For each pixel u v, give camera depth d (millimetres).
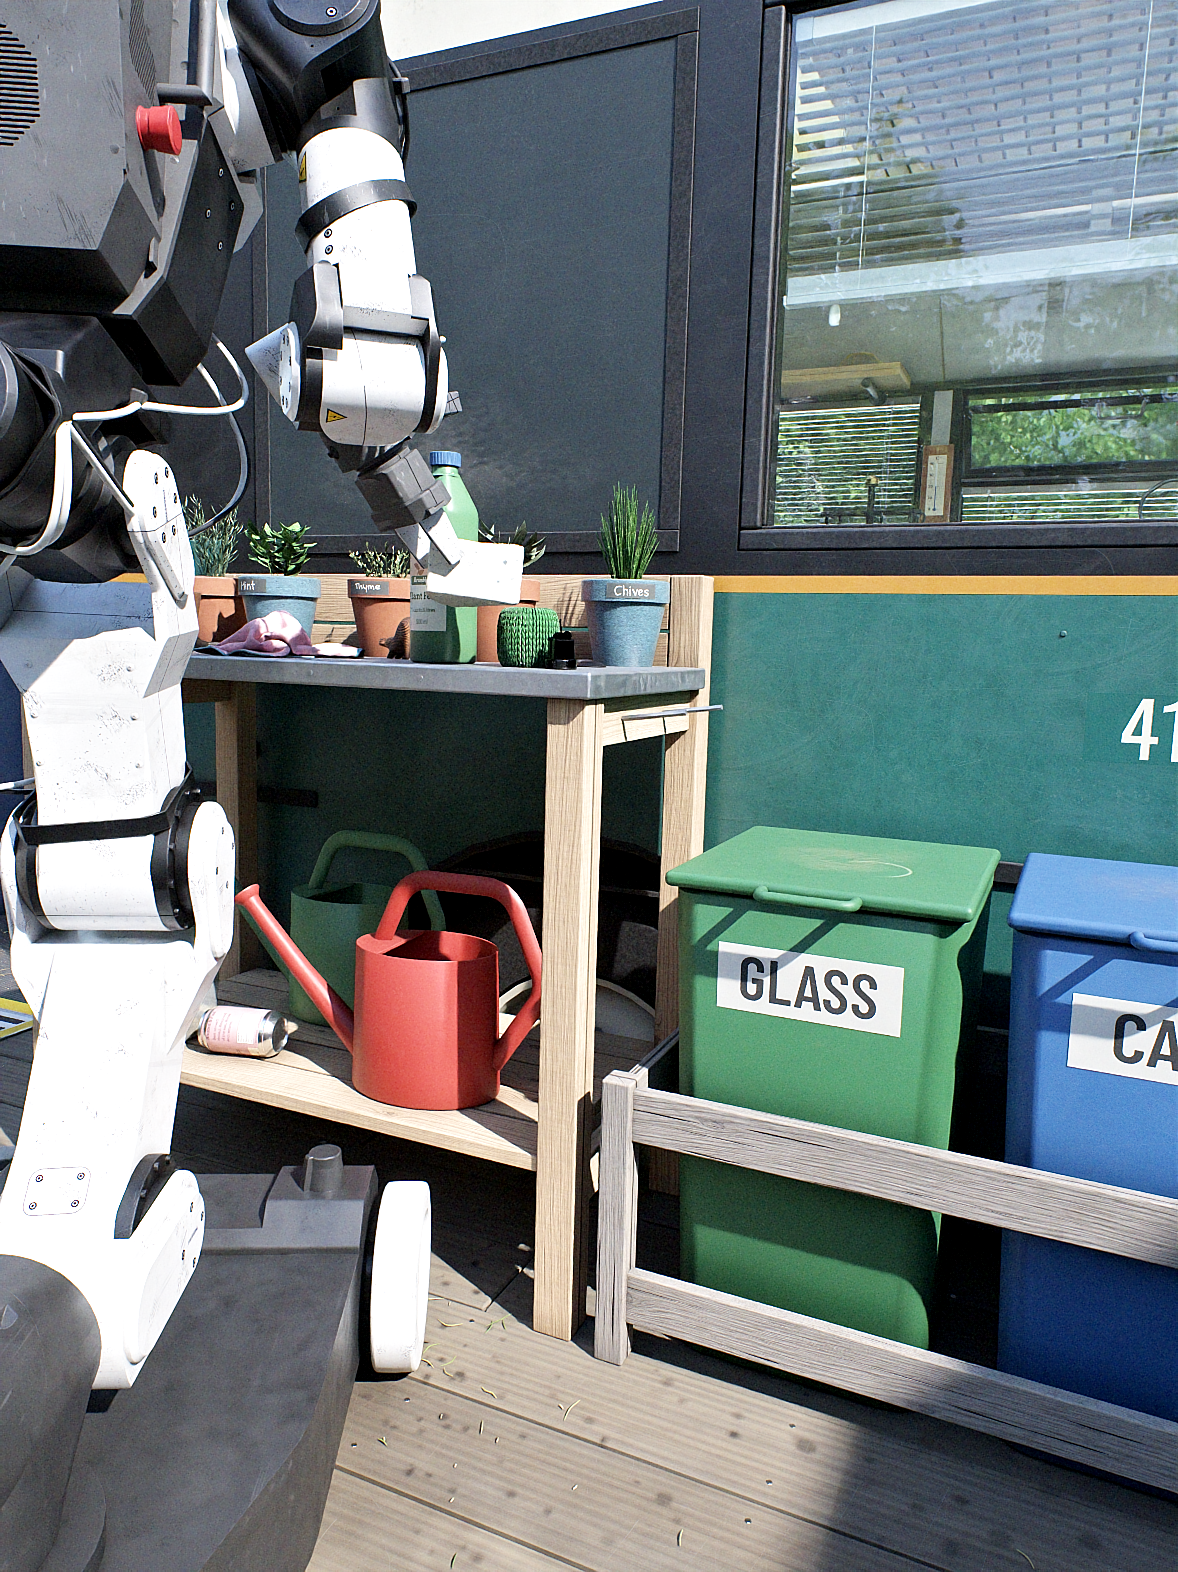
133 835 1010
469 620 1375
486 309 1733
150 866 1015
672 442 1627
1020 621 1460
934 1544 1038
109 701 980
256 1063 1567
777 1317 1194
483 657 1535
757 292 1560
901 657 1528
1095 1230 1049
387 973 1421
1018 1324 1138
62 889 1014
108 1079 1006
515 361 1722
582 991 1267
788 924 1178
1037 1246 1116
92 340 826
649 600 1468
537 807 1790
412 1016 1414
